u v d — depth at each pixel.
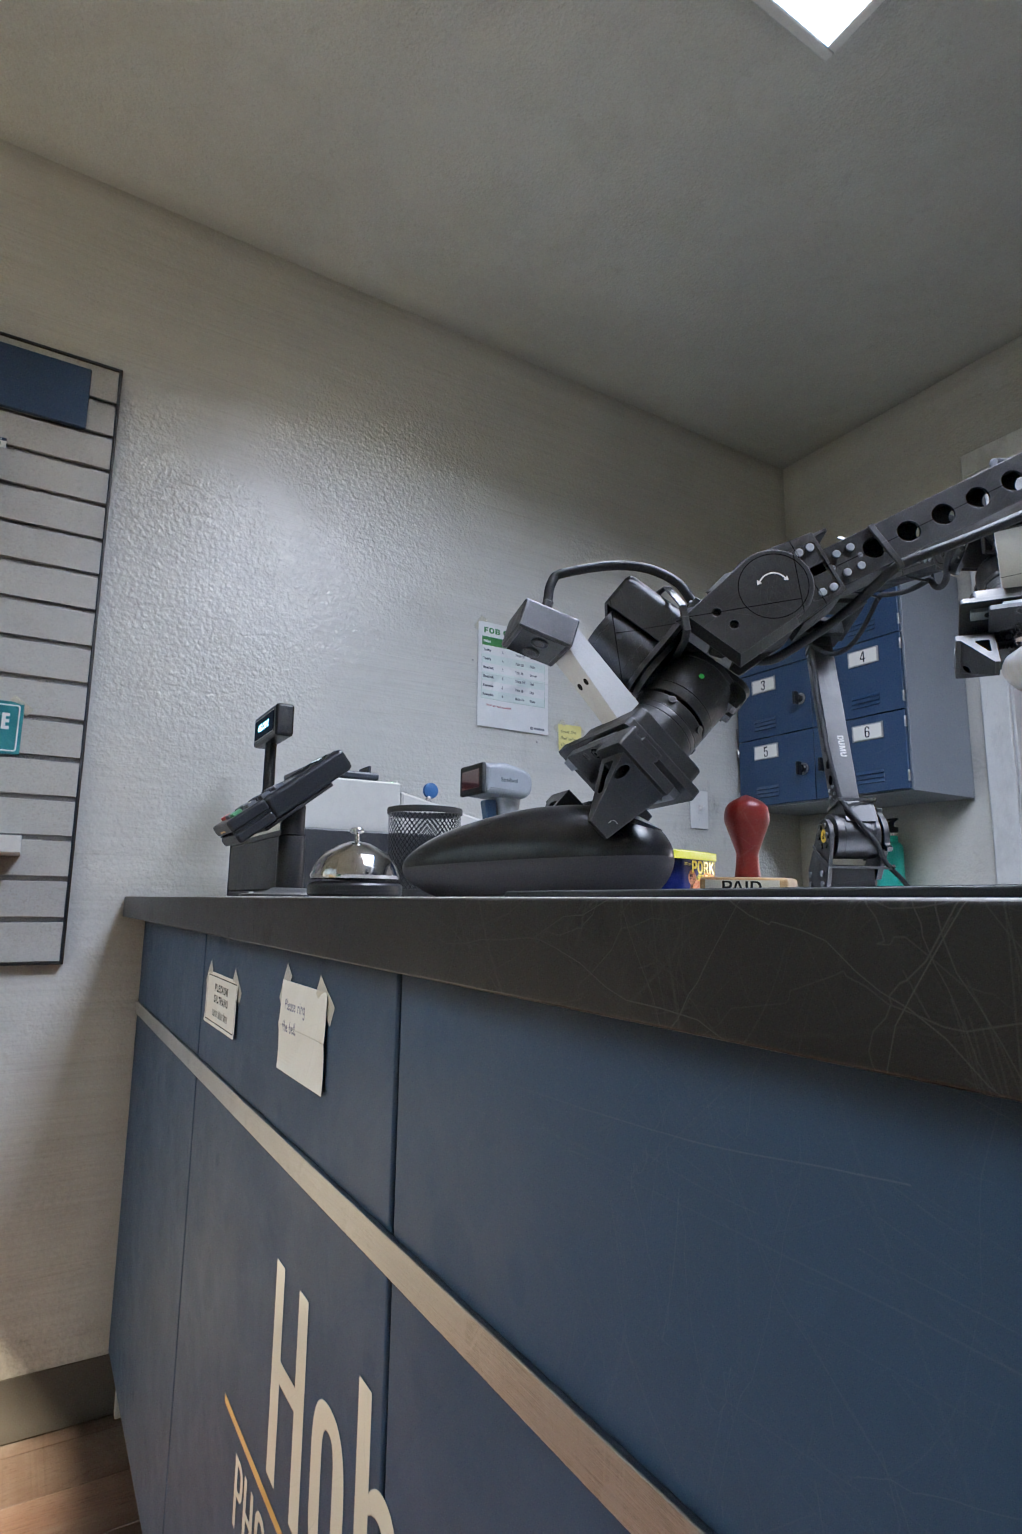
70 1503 1.206
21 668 1.481
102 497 1.595
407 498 1.980
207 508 1.720
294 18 1.377
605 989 0.259
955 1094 0.199
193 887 1.602
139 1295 1.193
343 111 1.538
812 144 1.591
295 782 0.945
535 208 1.747
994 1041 0.155
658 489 2.444
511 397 2.194
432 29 1.391
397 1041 0.491
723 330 2.109
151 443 1.677
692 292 1.980
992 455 2.132
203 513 1.714
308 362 1.890
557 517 2.222
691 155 1.618
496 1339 0.358
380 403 1.977
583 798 2.137
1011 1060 0.152
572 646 0.559
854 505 2.510
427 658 1.949
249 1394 0.678
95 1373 1.408
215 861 1.631
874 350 2.177
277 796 0.931
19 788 1.454
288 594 1.788
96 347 1.646
